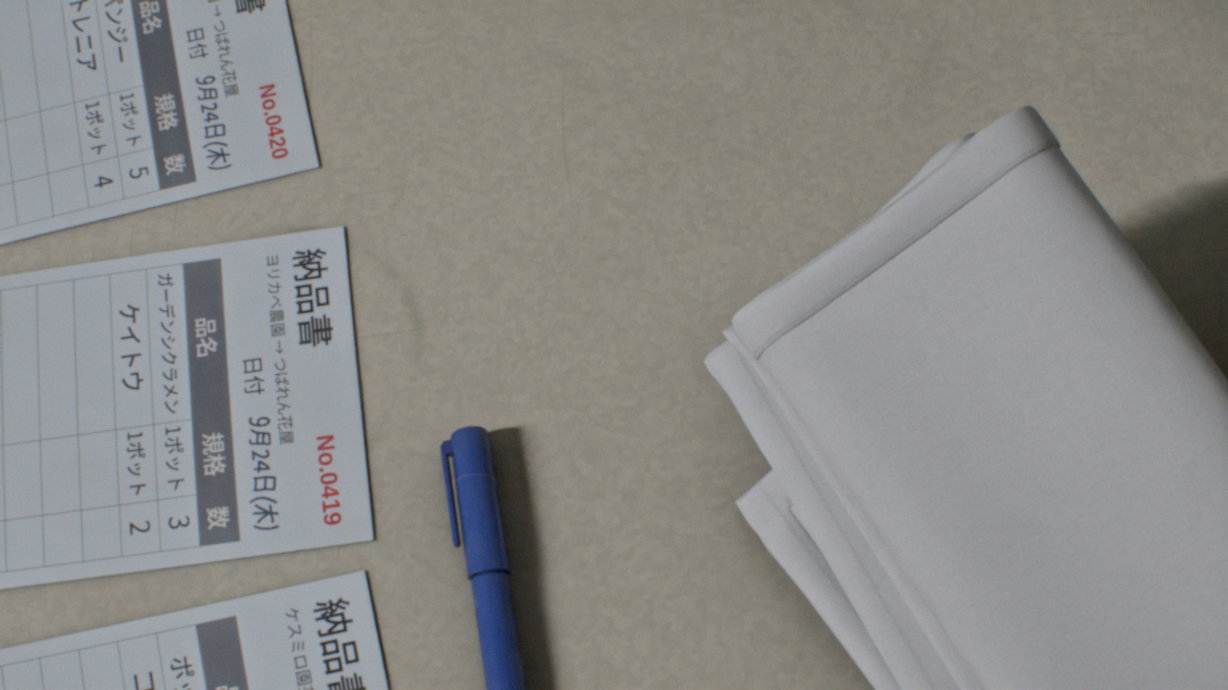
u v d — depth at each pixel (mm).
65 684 528
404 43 608
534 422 557
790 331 485
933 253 472
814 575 521
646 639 532
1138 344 450
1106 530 460
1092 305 453
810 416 486
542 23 610
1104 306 453
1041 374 463
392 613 536
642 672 528
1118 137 591
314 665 529
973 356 471
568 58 605
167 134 596
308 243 580
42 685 528
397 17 612
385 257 579
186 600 538
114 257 581
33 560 542
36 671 530
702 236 580
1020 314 463
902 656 498
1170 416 447
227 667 529
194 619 535
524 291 574
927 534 472
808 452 515
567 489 549
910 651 497
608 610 535
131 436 557
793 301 483
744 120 595
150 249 582
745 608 535
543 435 556
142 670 529
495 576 527
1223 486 443
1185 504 448
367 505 547
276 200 587
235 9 614
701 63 603
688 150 591
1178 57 602
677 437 555
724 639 531
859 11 610
